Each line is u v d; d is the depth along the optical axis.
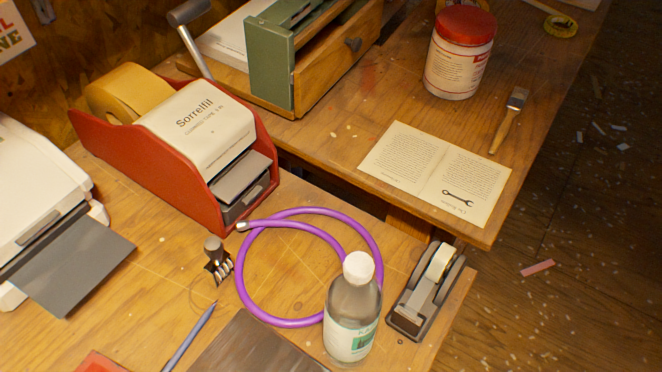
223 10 1.042
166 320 0.642
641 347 1.538
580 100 2.340
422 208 0.730
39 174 0.626
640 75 2.492
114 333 0.627
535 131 0.851
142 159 0.703
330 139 0.819
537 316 1.594
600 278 1.697
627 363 1.502
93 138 0.769
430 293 0.659
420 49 1.003
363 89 0.910
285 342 0.586
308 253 0.717
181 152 0.632
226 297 0.666
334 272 0.698
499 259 1.733
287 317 0.650
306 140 0.816
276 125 0.837
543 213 1.877
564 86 0.939
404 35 1.035
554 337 1.549
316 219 0.758
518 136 0.841
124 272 0.686
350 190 0.970
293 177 0.814
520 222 1.845
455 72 0.848
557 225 1.842
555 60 0.995
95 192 0.777
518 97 0.893
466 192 0.753
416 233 0.870
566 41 1.042
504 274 1.693
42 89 0.759
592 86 2.416
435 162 0.792
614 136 2.181
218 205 0.662
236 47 0.894
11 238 0.585
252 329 0.595
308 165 0.996
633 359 1.511
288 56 0.737
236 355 0.574
